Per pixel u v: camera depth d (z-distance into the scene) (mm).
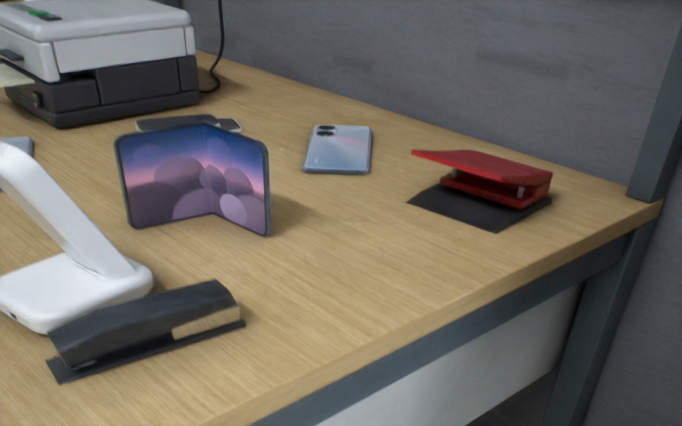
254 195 663
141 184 668
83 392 481
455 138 951
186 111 1027
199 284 538
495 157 777
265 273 626
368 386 589
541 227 719
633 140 804
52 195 489
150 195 679
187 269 629
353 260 650
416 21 962
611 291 848
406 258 656
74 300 537
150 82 981
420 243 683
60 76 940
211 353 522
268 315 568
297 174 828
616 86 792
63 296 542
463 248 676
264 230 679
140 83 972
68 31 877
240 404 475
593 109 824
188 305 513
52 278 565
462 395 829
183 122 936
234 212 700
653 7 728
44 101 925
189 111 1028
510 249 676
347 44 1079
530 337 873
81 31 887
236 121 978
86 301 538
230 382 493
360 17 1036
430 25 948
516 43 863
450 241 688
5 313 547
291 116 1018
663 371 905
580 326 906
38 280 562
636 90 777
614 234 748
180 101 1025
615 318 890
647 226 800
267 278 618
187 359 515
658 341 892
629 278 849
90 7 965
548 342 921
